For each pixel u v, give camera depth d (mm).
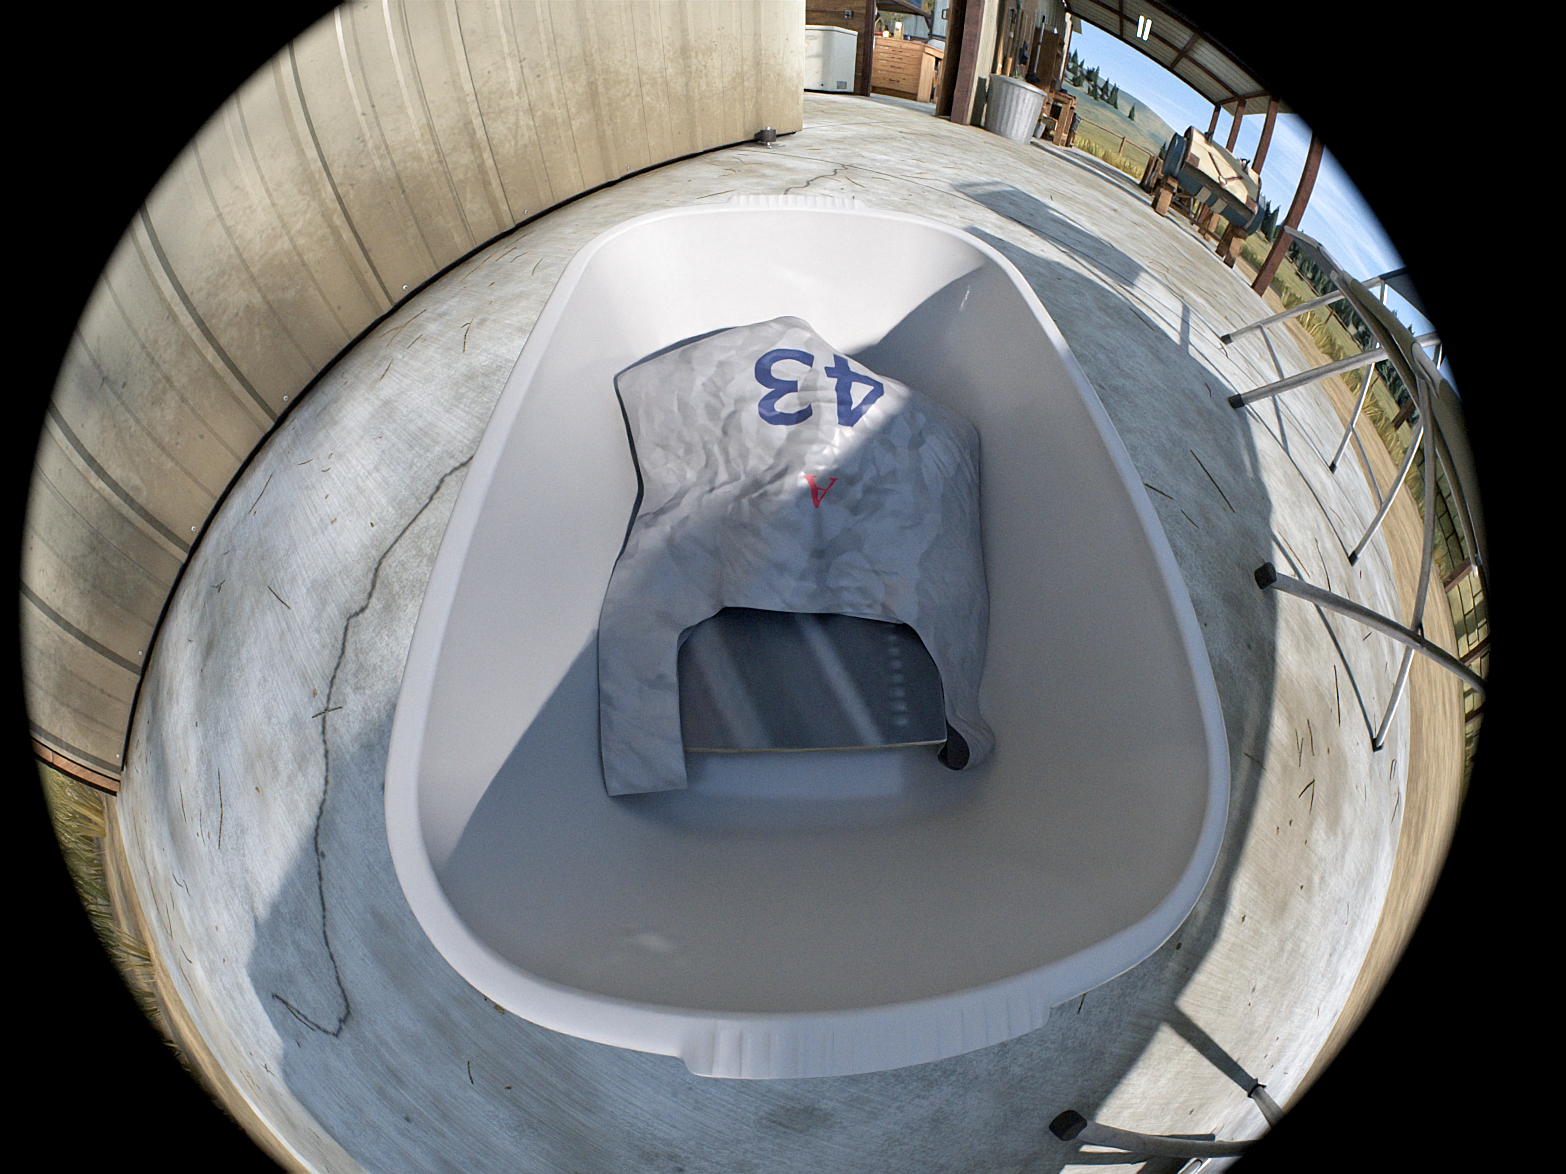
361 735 289
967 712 271
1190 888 92
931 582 269
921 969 108
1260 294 1165
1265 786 241
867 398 254
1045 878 149
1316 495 407
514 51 273
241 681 302
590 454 272
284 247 266
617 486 305
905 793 272
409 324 543
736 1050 84
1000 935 118
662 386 275
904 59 2259
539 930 119
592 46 357
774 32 544
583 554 260
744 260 302
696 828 251
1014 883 153
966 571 280
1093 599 203
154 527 259
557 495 237
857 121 1292
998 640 279
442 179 431
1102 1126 105
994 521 293
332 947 207
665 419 283
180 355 189
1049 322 226
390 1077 153
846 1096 187
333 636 324
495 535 186
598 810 215
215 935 157
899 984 102
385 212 393
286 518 389
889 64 2414
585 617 255
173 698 283
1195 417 438
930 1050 80
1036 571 250
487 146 435
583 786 217
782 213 268
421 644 145
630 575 287
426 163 377
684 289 320
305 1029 148
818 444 248
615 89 507
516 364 213
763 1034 88
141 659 271
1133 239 843
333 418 460
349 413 458
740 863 207
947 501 277
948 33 1035
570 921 132
